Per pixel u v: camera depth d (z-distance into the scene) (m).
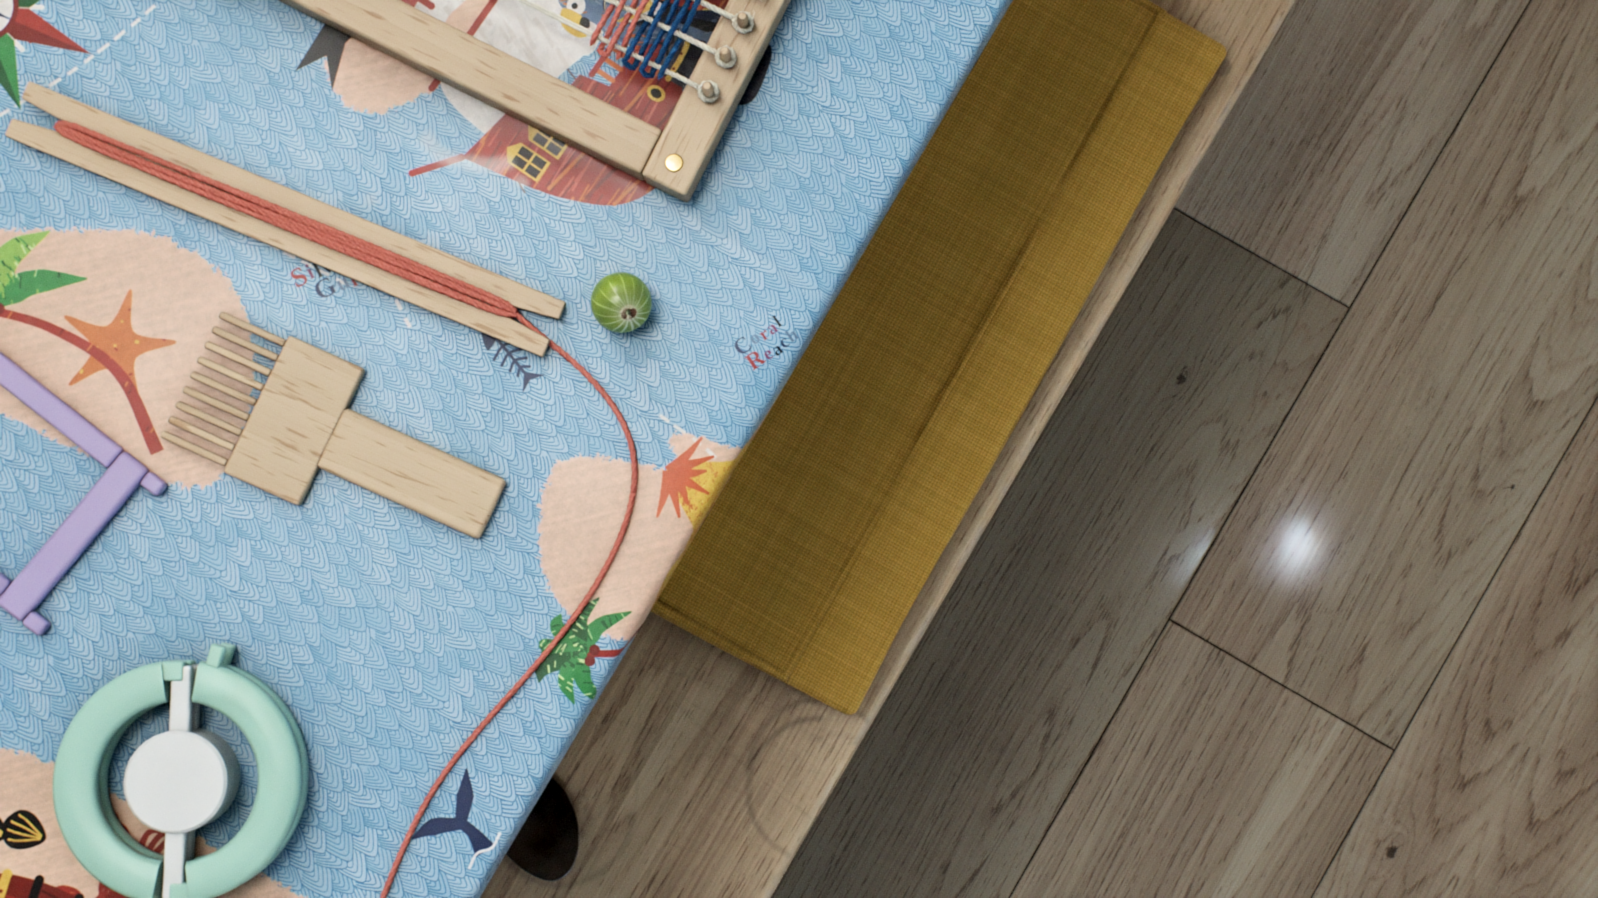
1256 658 1.443
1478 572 1.447
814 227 0.708
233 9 0.715
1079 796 1.437
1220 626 1.445
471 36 0.698
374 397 0.705
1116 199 0.978
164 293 0.708
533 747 0.696
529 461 0.703
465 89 0.701
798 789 0.993
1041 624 1.446
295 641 0.699
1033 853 1.435
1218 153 1.471
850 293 0.983
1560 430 1.454
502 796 0.694
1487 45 1.475
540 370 0.705
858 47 0.713
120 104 0.713
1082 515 1.451
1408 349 1.459
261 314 0.707
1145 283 1.463
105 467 0.704
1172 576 1.448
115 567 0.701
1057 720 1.441
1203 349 1.460
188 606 0.700
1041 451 1.455
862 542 0.966
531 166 0.711
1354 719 1.440
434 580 0.700
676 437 0.703
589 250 0.708
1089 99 0.982
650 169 0.694
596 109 0.696
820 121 0.711
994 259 0.978
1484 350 1.458
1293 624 1.445
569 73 0.713
